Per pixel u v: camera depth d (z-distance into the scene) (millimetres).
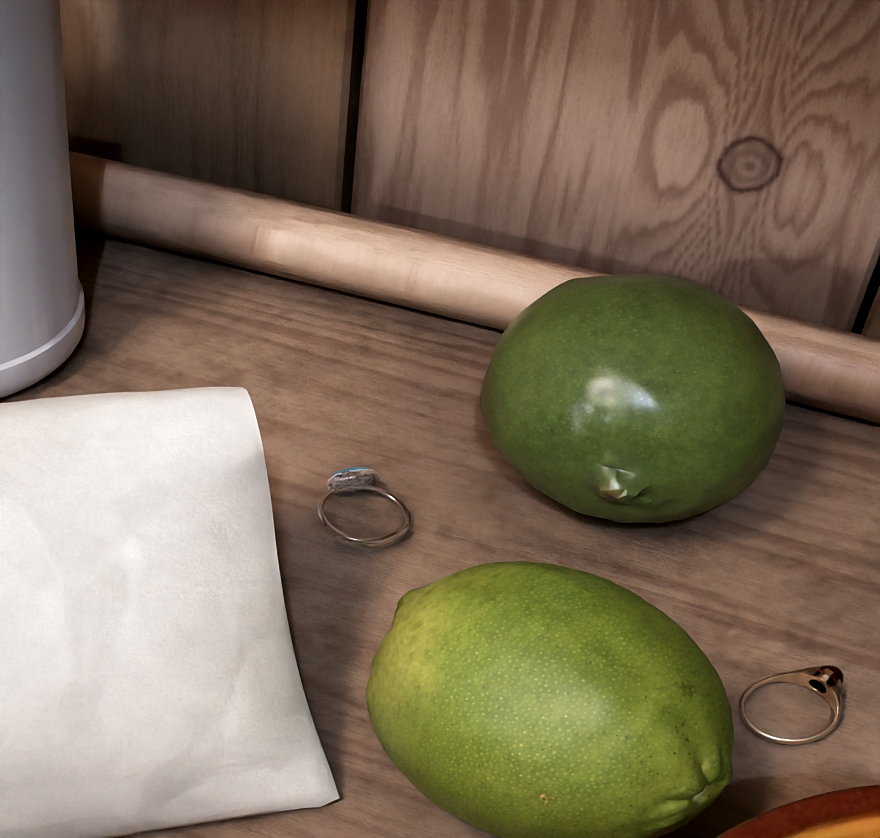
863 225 413
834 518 388
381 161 453
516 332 364
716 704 286
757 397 350
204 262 453
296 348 425
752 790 322
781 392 361
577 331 350
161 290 441
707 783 283
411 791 317
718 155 413
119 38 452
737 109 402
